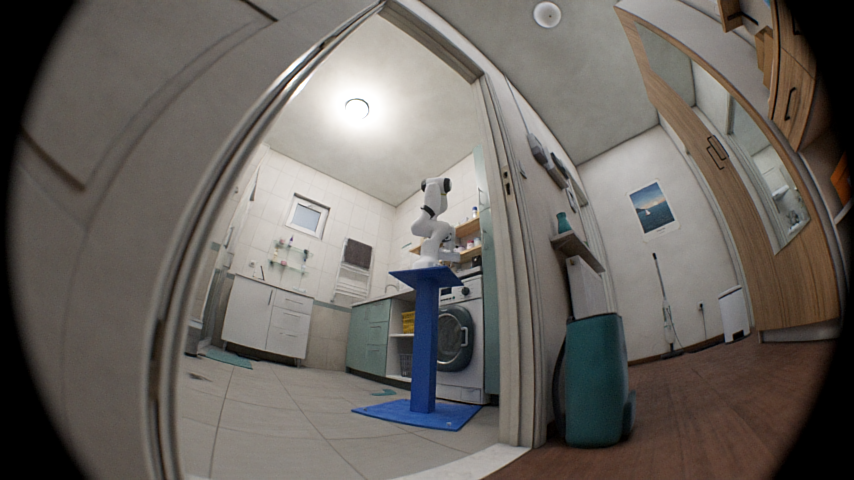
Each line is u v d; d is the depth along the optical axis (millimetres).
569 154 2931
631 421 374
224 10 214
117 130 99
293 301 2293
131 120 116
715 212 1341
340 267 3140
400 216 4067
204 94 204
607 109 2183
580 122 2441
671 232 1809
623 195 2420
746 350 401
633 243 2174
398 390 1735
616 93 1961
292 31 348
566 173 2109
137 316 108
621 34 1346
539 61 1878
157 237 146
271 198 2840
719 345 845
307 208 3271
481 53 1871
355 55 1937
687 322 1387
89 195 73
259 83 281
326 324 2803
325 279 3020
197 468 146
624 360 526
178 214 171
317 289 2896
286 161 3148
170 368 164
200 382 597
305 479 278
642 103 1950
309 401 938
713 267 1294
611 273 2297
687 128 902
